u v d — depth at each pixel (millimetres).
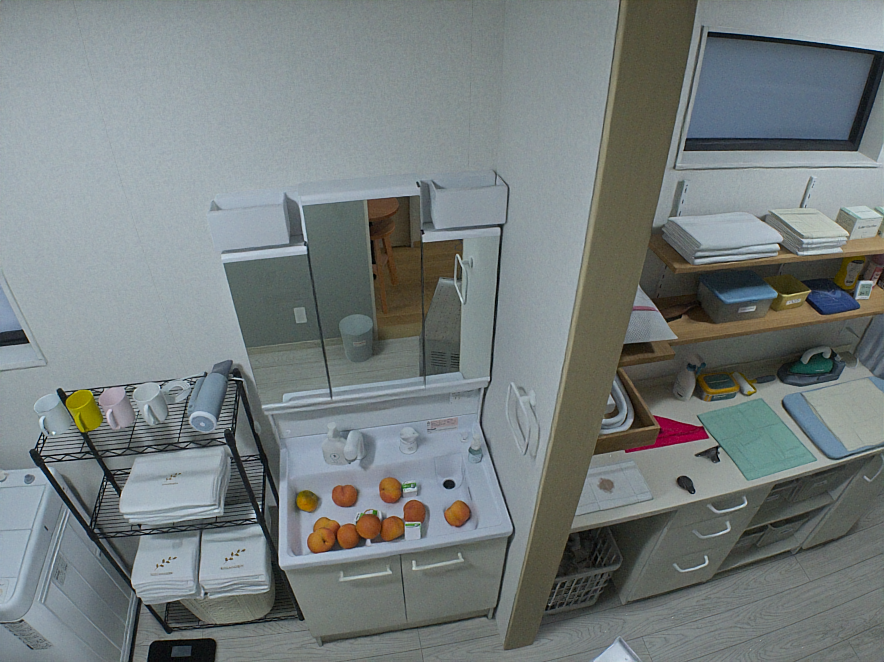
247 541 1931
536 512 1501
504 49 1304
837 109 1708
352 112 1343
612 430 1478
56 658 1590
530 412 1462
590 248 990
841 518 2239
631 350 1283
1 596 1390
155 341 1637
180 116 1264
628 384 1582
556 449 1335
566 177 1047
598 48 842
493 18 1263
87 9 1071
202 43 1175
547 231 1186
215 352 1704
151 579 1791
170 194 1376
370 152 1415
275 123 1323
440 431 2066
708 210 1720
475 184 1481
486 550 1832
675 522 1841
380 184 1409
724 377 2124
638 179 920
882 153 1700
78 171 1285
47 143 1225
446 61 1308
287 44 1216
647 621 2207
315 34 1215
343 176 1441
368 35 1238
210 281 1552
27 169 1250
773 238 1563
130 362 1665
